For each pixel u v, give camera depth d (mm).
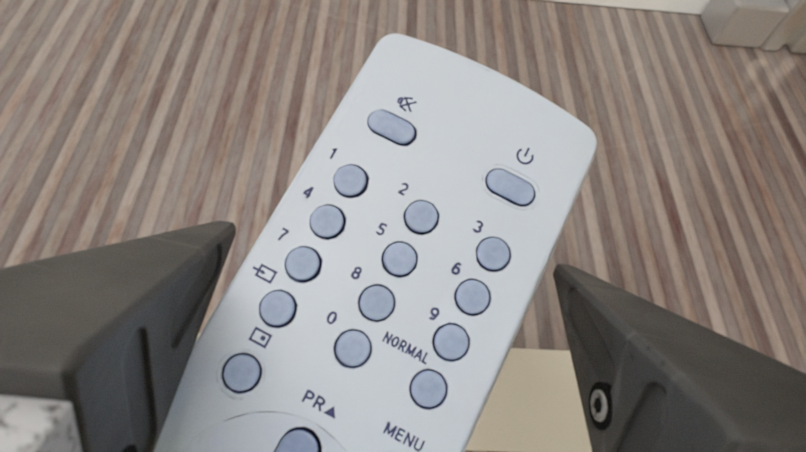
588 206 232
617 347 84
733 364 75
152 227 208
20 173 217
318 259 98
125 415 65
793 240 231
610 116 263
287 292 98
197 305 91
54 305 62
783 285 218
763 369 74
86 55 256
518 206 102
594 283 105
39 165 220
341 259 98
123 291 68
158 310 72
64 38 261
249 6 285
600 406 86
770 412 62
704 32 306
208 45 266
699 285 215
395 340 95
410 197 101
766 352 201
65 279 69
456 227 101
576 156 105
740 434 57
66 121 233
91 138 229
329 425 91
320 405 92
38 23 265
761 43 298
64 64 251
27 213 207
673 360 73
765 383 70
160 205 214
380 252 99
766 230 233
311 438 90
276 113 246
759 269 221
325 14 287
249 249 207
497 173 103
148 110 240
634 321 86
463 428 92
